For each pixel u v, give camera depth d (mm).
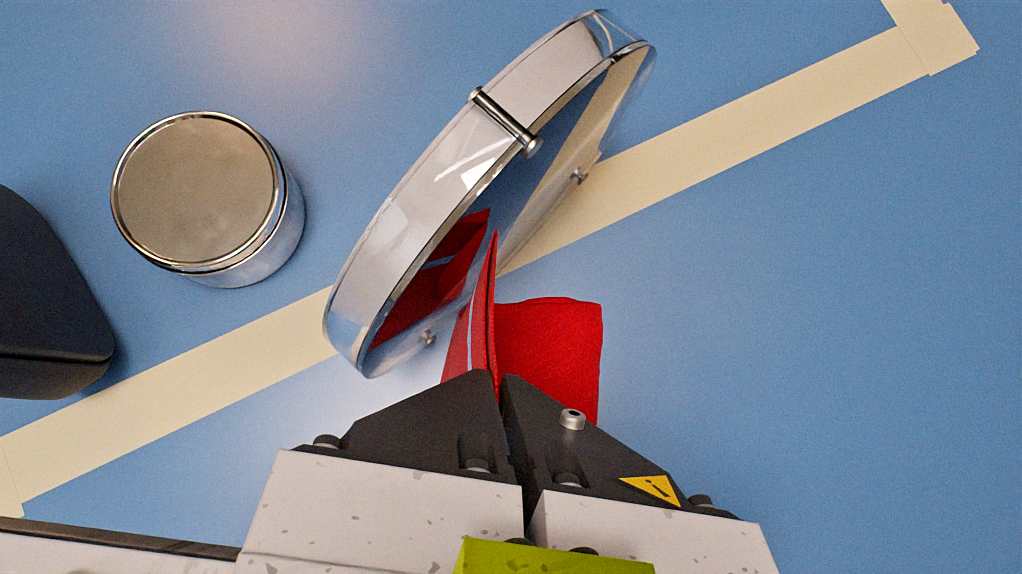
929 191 385
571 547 107
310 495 103
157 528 328
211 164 316
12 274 285
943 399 361
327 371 347
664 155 381
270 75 379
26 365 267
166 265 304
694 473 347
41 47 375
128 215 309
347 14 389
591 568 91
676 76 391
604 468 134
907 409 359
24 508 327
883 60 400
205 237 309
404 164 372
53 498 328
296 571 91
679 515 119
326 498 103
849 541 344
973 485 353
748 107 389
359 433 124
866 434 355
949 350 367
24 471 330
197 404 341
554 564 90
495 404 155
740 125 387
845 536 344
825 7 406
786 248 374
